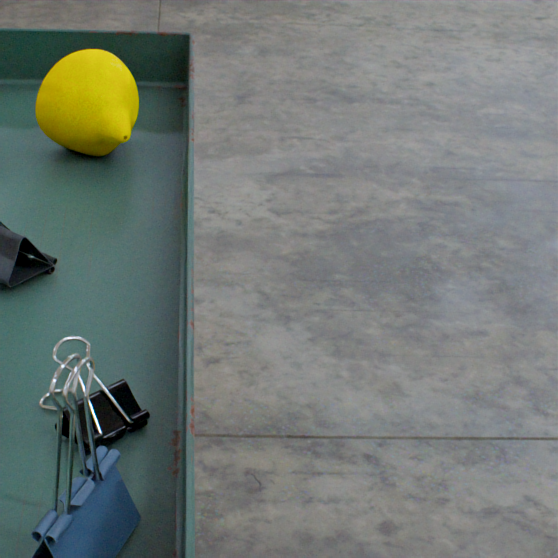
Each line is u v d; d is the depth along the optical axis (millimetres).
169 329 604
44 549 468
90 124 728
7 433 530
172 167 750
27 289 627
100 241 672
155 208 706
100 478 463
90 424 444
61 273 642
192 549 423
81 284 634
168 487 506
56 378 421
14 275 628
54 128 736
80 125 728
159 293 630
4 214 692
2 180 726
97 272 645
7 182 724
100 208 703
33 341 589
